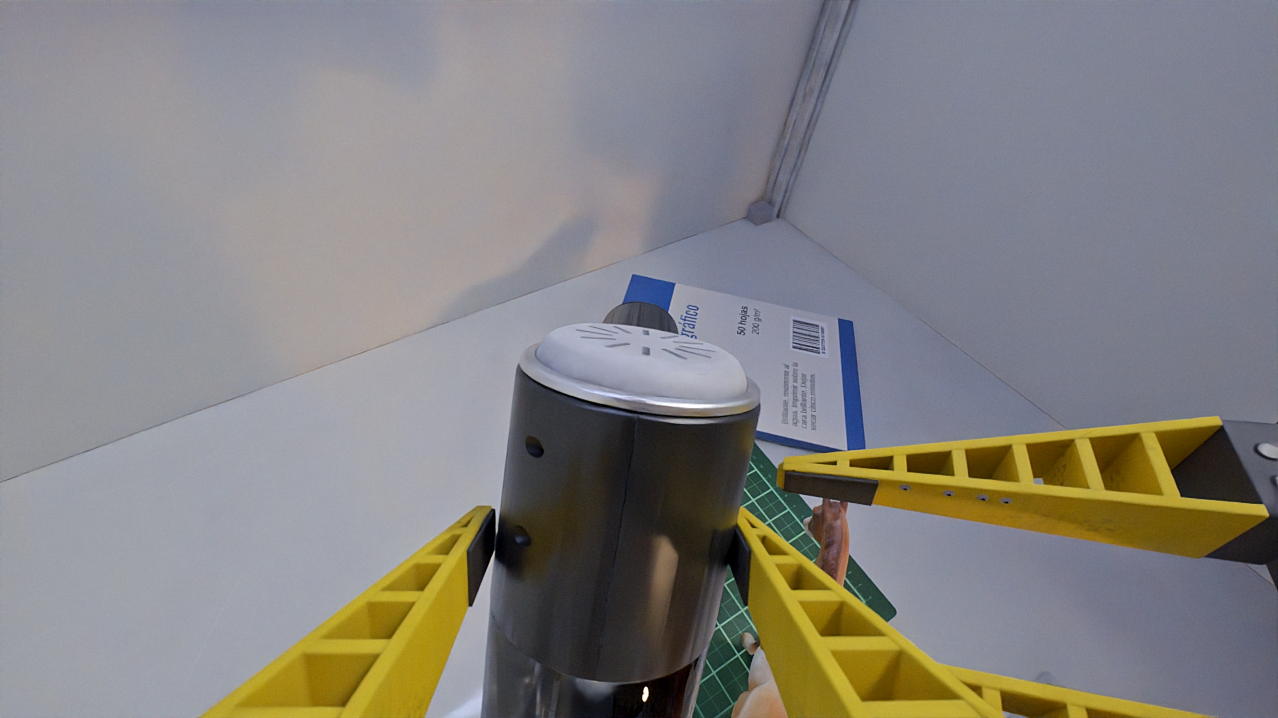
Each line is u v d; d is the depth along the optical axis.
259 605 0.420
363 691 0.070
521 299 0.680
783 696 0.094
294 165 0.430
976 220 0.617
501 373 0.597
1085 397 0.592
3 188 0.339
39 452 0.465
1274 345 0.450
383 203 0.495
